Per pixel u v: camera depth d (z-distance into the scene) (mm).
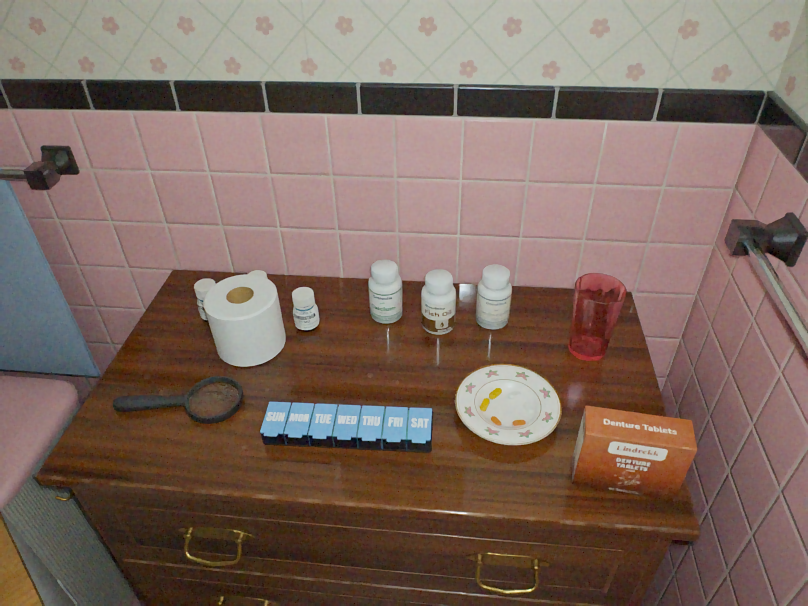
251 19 882
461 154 971
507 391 894
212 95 948
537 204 1013
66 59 950
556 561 825
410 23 862
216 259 1161
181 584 999
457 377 929
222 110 963
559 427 850
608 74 876
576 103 895
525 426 832
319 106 941
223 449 834
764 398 834
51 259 1206
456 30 861
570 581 855
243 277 970
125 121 998
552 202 1007
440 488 779
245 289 953
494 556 831
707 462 1013
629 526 732
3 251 1119
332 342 996
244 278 968
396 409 844
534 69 884
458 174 994
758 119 881
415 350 977
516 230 1049
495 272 966
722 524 943
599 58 864
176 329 1030
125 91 959
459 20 852
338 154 995
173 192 1076
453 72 899
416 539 827
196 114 977
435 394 903
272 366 956
